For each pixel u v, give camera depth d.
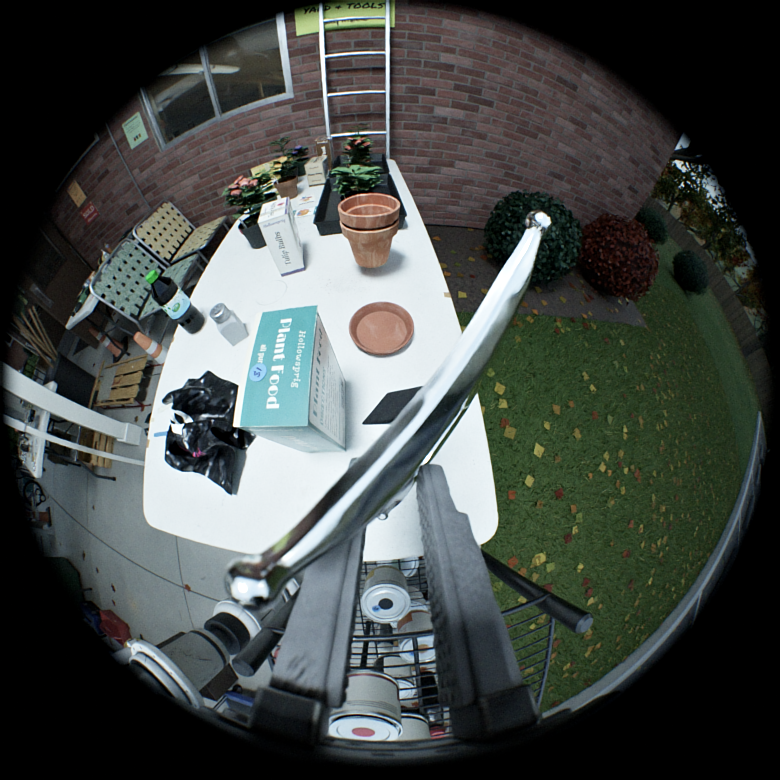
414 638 0.150
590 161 0.928
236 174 1.098
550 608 0.138
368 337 0.441
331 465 0.354
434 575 0.054
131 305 0.876
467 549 0.057
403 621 0.385
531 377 1.260
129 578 0.574
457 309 1.438
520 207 1.090
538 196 1.061
